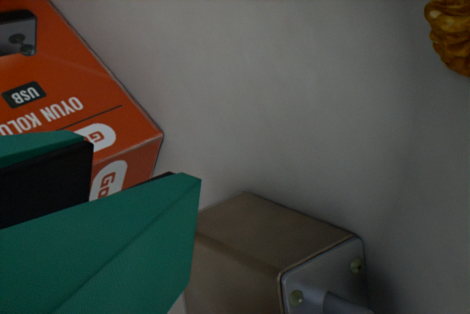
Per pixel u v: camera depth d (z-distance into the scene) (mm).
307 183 329
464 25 249
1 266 111
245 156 351
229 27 337
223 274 326
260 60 329
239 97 344
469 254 283
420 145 285
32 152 147
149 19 372
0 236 119
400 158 293
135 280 126
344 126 307
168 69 372
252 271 313
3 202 142
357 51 294
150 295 132
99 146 378
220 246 325
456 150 276
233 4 332
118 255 118
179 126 377
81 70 401
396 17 278
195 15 349
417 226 296
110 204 131
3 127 377
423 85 278
